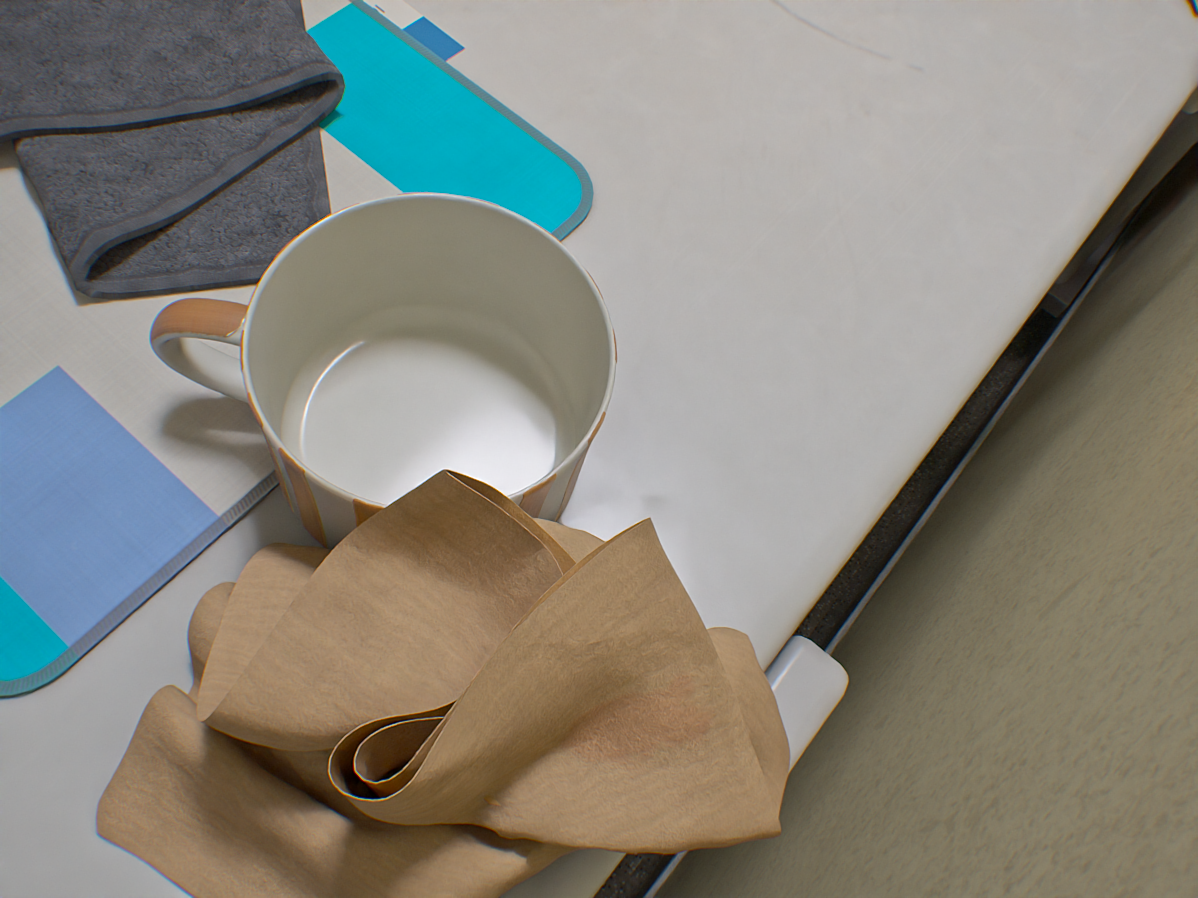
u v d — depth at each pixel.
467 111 0.425
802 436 0.379
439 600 0.259
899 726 0.627
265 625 0.287
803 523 0.363
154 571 0.321
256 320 0.291
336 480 0.339
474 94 0.429
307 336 0.338
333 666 0.244
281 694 0.240
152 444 0.340
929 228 0.435
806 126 0.452
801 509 0.365
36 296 0.358
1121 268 1.290
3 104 0.374
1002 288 0.425
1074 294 1.343
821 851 0.578
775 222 0.424
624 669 0.256
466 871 0.266
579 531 0.276
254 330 0.290
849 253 0.422
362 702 0.243
